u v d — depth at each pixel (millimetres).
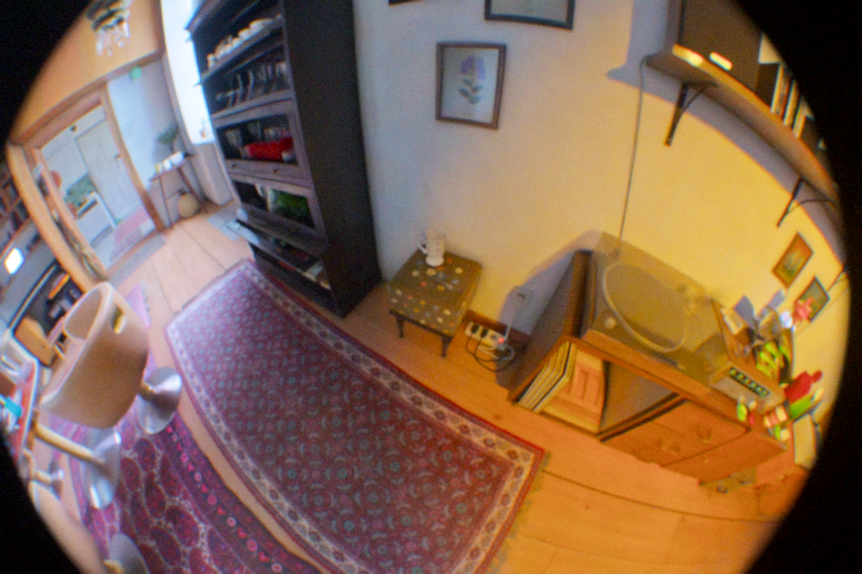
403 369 1135
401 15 486
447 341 1053
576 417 797
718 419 309
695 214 416
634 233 589
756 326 286
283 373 1096
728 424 285
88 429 592
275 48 582
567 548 536
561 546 550
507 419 957
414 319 1029
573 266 699
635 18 199
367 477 804
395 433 930
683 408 384
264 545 553
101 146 1886
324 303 1320
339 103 721
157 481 598
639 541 447
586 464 771
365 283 1382
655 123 362
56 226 788
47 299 819
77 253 1150
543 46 399
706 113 237
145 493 526
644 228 558
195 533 494
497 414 976
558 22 321
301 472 795
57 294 920
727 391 317
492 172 755
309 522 657
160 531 422
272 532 604
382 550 602
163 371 995
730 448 293
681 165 376
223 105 908
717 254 412
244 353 1159
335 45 560
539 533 609
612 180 543
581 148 542
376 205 1149
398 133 829
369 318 1333
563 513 647
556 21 322
